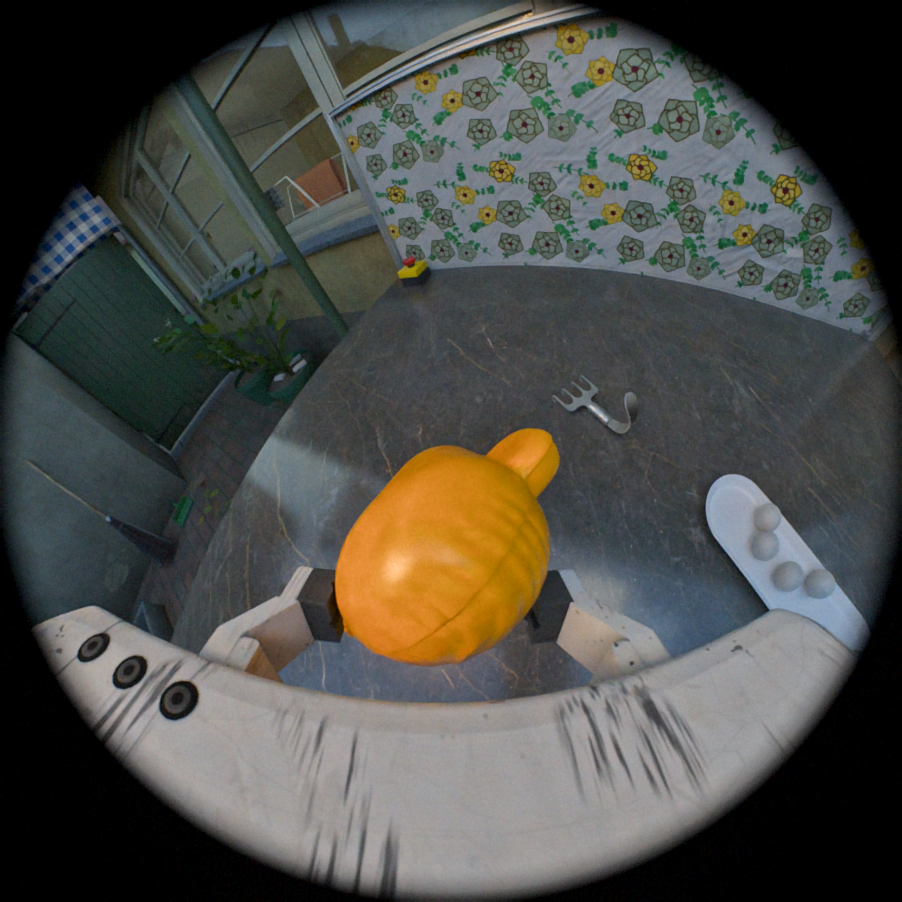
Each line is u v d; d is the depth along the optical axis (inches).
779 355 13.52
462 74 11.92
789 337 13.79
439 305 27.73
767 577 8.20
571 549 13.03
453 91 13.48
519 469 3.22
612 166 15.07
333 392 25.13
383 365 24.86
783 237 10.96
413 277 30.94
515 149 17.14
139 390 78.22
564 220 21.68
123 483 56.93
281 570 16.95
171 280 69.74
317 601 2.65
